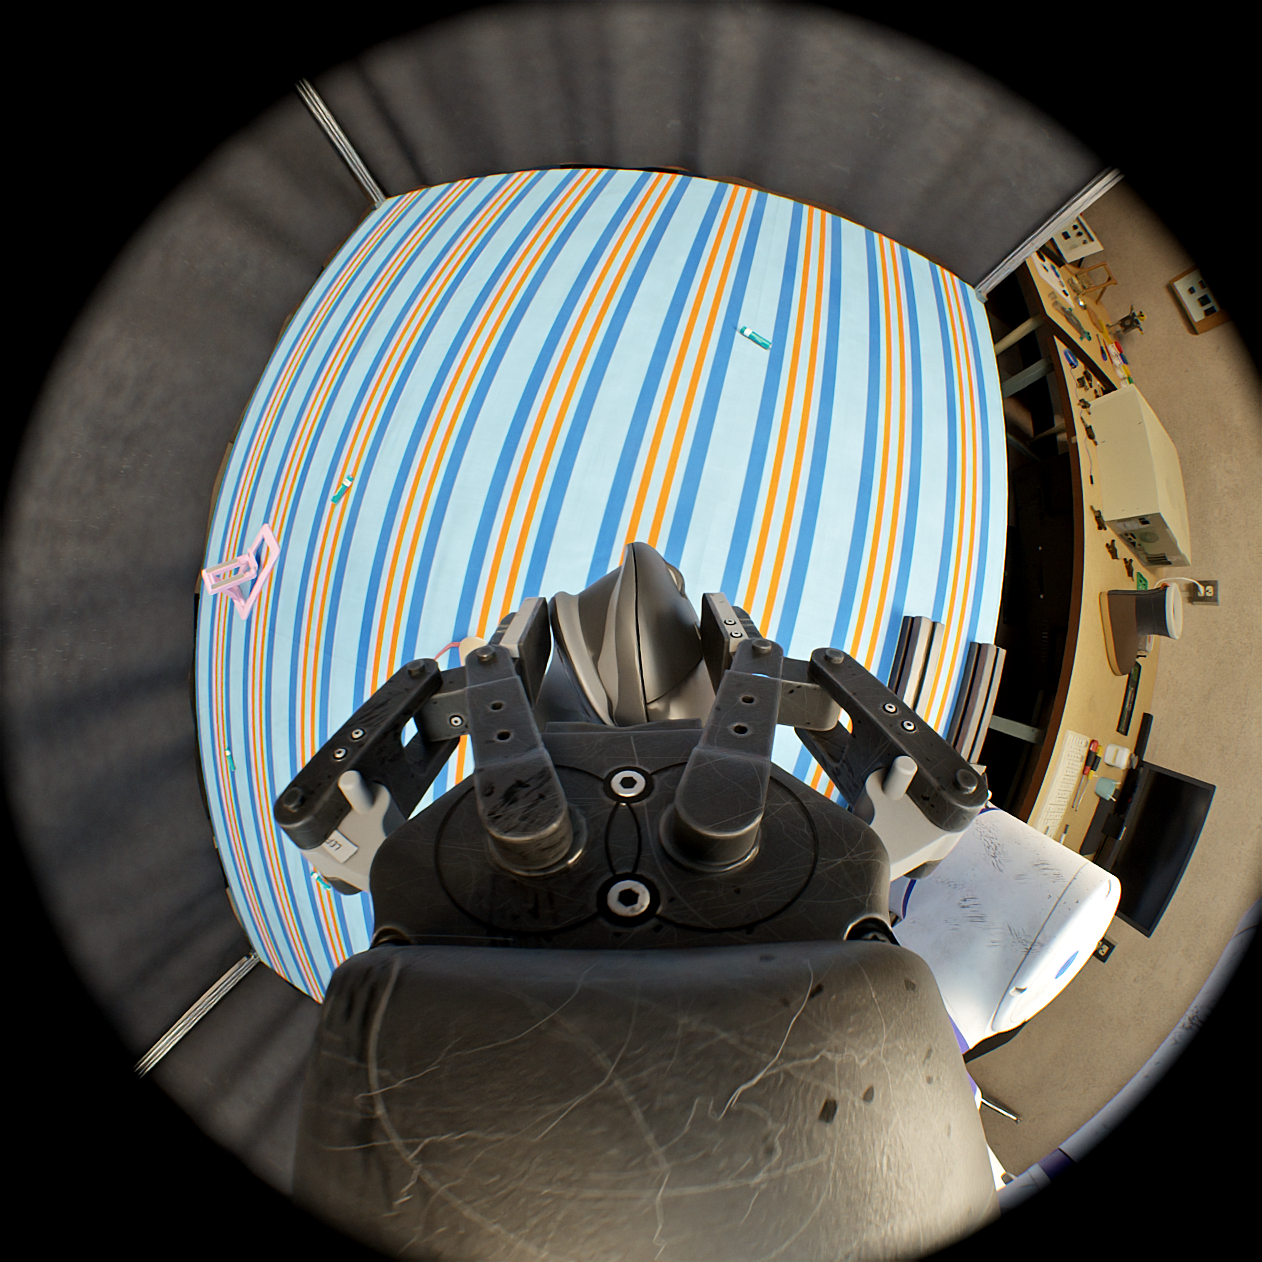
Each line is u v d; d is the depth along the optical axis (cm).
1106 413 46.8
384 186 30.9
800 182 33.7
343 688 43.0
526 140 28.4
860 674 9.1
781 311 40.1
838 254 38.9
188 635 40.5
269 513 40.9
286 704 43.1
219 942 37.4
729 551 42.5
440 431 40.9
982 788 5.6
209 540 40.7
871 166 24.0
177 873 31.5
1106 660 58.3
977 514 42.4
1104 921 12.2
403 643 42.8
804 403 41.3
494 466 41.4
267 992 40.8
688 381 41.0
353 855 5.2
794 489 42.1
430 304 39.0
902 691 40.3
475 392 40.6
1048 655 108.9
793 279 39.6
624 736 7.5
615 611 12.6
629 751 7.2
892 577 42.9
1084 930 12.0
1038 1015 52.4
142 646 28.9
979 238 27.3
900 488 42.1
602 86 16.4
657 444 41.6
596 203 37.8
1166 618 34.8
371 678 43.0
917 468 41.9
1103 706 59.3
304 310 37.6
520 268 38.9
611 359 40.6
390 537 41.8
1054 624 105.4
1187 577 45.5
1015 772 120.5
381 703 8.0
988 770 136.8
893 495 42.2
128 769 24.3
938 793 5.8
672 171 53.8
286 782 44.0
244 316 27.2
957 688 44.1
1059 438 107.8
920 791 6.3
